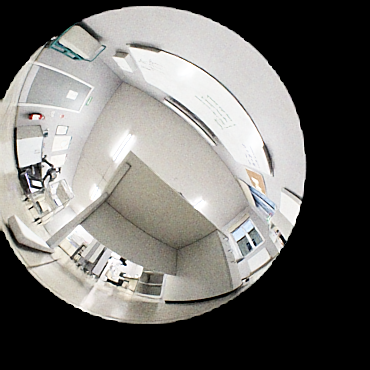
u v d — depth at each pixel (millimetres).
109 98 2875
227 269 203
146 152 3100
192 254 611
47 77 548
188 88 1008
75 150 3333
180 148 2812
